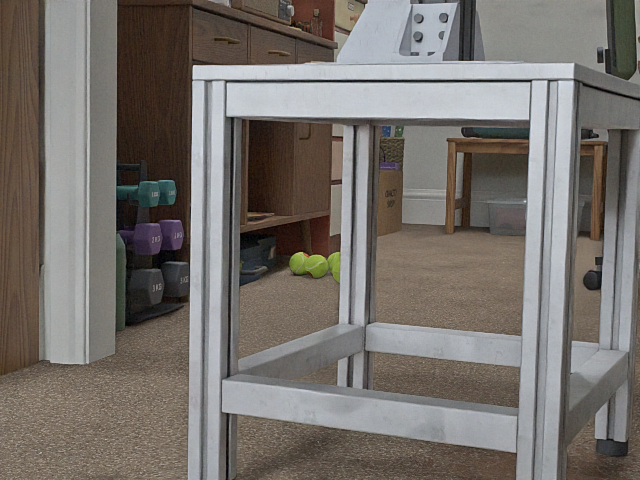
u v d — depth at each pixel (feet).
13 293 6.042
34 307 6.255
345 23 12.573
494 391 5.870
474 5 4.246
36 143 6.193
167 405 5.403
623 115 4.161
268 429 4.999
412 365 6.505
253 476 4.299
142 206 7.794
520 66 3.371
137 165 7.966
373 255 5.153
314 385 3.838
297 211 11.048
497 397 5.732
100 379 5.945
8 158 5.933
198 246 3.890
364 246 5.072
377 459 4.566
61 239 6.273
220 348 3.886
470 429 3.529
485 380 6.137
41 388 5.704
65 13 6.151
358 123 4.914
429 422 3.586
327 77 3.638
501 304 9.061
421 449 4.730
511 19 17.154
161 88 8.427
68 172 6.226
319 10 12.166
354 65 3.596
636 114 4.438
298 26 11.263
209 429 3.926
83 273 6.282
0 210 5.884
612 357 4.470
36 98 6.171
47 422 5.034
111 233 6.539
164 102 8.429
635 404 5.645
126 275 8.254
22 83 6.028
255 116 3.769
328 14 12.140
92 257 6.332
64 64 6.179
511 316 8.441
